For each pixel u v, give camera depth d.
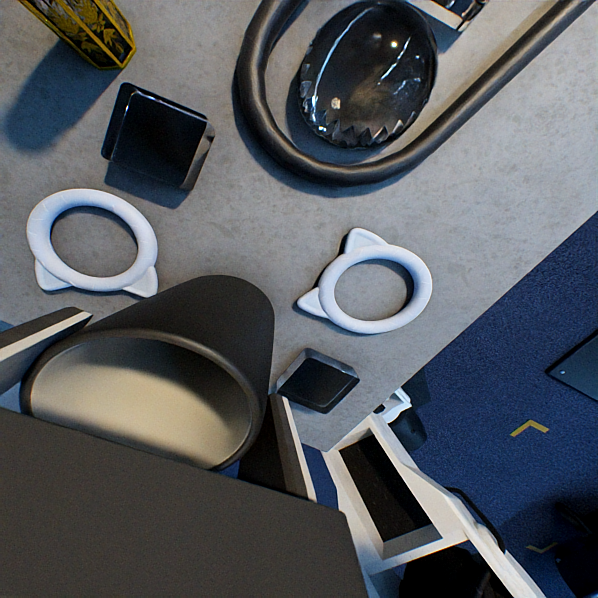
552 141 0.180
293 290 0.211
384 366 0.235
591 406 1.245
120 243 0.197
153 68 0.163
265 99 0.160
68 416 0.102
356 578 0.052
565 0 0.142
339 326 0.222
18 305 0.211
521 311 1.080
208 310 0.107
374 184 0.187
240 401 0.131
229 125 0.173
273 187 0.186
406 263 0.195
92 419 0.110
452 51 0.163
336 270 0.195
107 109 0.169
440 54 0.163
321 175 0.172
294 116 0.172
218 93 0.168
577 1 0.141
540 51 0.151
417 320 0.221
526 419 1.263
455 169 0.184
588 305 1.077
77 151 0.177
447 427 1.270
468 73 0.167
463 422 1.262
